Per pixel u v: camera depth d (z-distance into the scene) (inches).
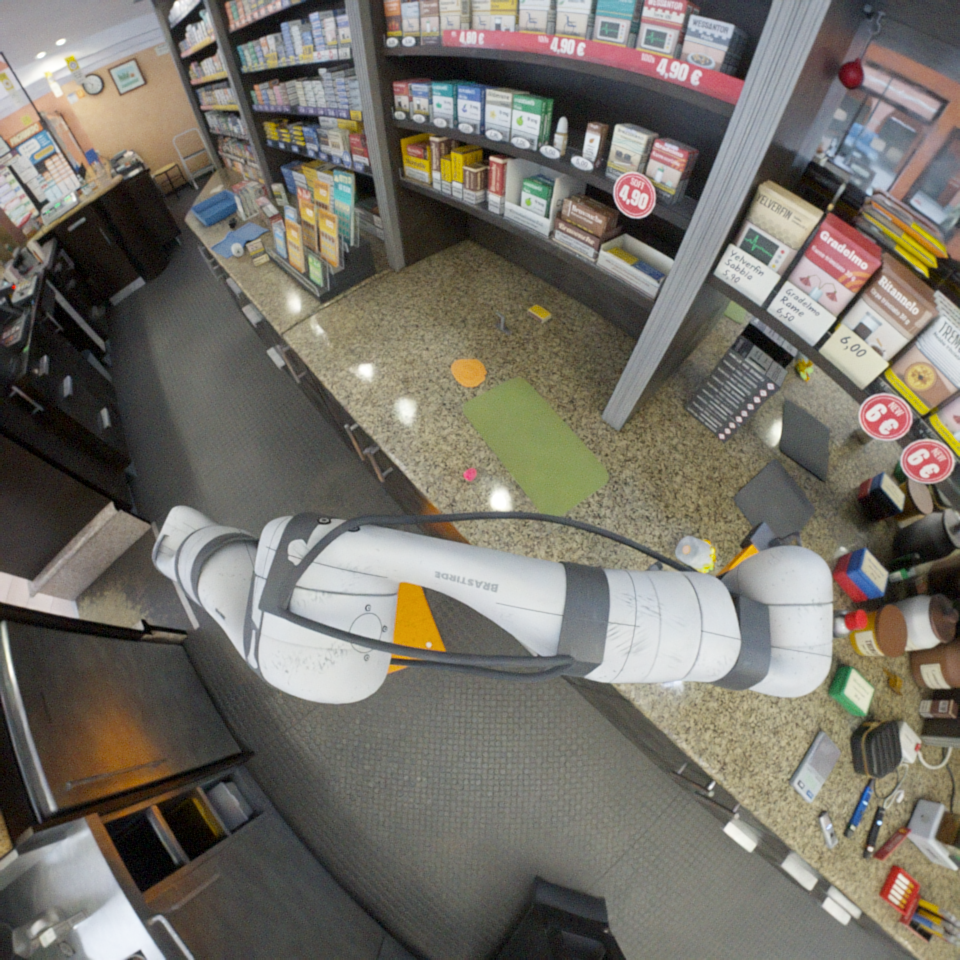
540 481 28.32
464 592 7.68
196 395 74.38
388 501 62.49
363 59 20.05
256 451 67.20
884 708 18.11
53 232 70.86
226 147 63.54
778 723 19.21
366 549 7.43
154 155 124.43
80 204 65.81
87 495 45.79
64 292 63.31
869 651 19.33
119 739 25.19
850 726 18.06
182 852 21.43
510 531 26.72
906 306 9.43
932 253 10.04
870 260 9.94
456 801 41.45
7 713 16.55
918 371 10.27
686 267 16.79
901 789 14.50
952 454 10.20
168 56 92.21
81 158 97.97
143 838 20.91
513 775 43.17
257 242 40.85
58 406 43.19
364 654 7.30
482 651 51.61
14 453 32.03
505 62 22.61
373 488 63.58
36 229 61.06
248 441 68.28
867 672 19.81
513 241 39.03
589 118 22.42
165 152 127.50
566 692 48.55
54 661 23.88
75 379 53.14
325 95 29.34
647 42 10.73
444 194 29.19
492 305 37.77
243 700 46.97
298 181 50.38
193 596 11.49
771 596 7.37
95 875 12.93
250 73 35.66
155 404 73.79
